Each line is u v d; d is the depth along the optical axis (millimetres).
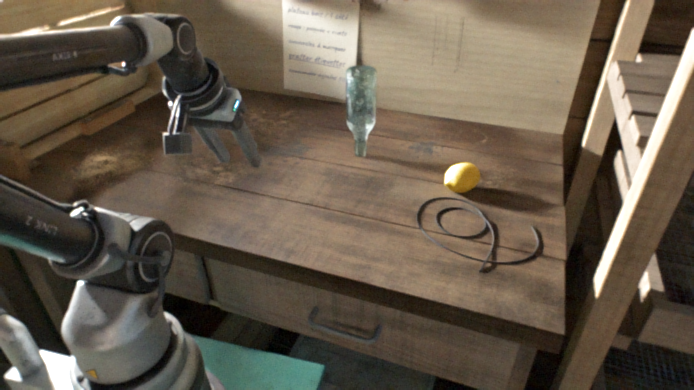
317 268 702
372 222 796
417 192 871
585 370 751
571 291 1151
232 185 896
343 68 1172
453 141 1039
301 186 891
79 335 436
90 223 408
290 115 1163
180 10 1257
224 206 839
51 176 929
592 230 1203
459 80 1087
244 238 763
